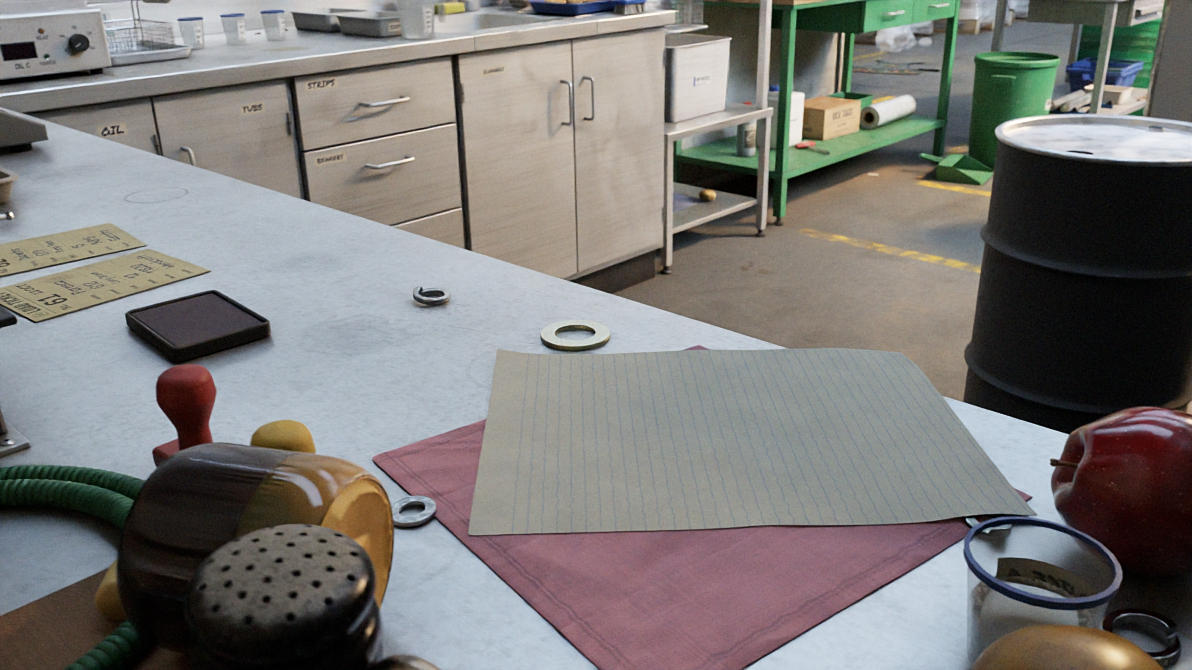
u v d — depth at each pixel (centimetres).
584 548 47.8
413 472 54.6
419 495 51.9
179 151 213.2
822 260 365.9
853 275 350.2
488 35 262.4
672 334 72.1
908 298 328.4
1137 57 582.0
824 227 404.0
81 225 101.8
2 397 64.8
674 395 62.6
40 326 76.2
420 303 79.0
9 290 83.5
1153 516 41.5
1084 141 211.4
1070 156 192.8
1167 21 359.5
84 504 50.8
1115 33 585.9
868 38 991.6
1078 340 203.5
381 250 91.9
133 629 40.3
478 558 47.4
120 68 213.7
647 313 76.0
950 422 58.7
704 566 46.2
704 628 42.3
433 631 42.6
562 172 298.5
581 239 311.9
